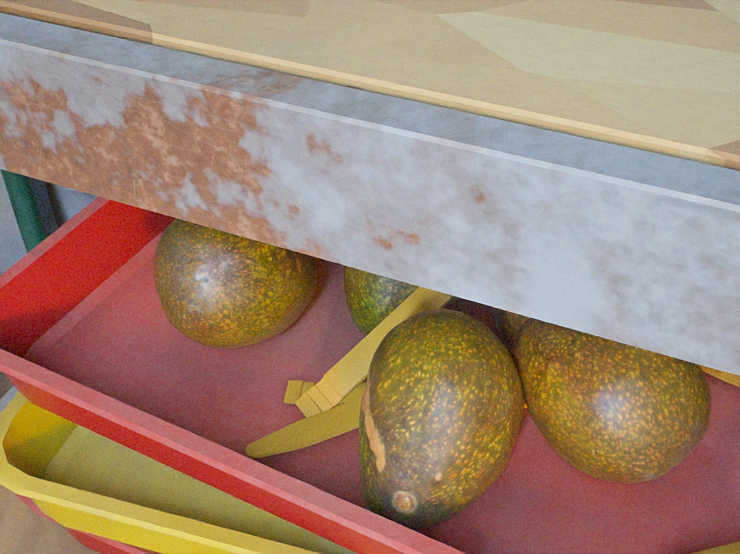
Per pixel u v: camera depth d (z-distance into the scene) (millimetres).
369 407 565
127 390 667
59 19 370
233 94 333
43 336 701
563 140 303
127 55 352
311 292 674
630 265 302
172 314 637
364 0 360
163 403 658
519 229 312
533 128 308
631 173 291
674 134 298
